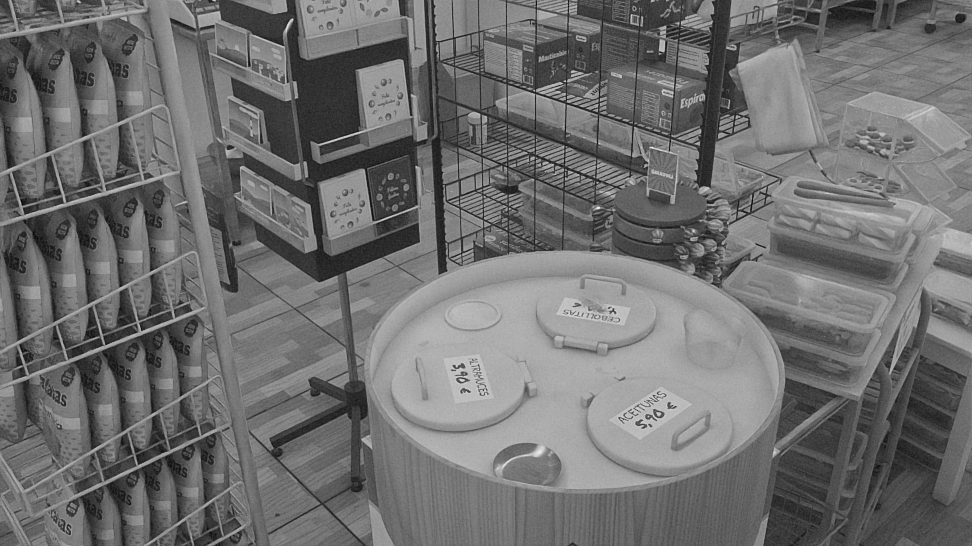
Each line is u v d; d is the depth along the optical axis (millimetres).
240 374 2875
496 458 1167
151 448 1544
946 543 2206
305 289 3331
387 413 1199
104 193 1248
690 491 1090
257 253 3584
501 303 1519
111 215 1358
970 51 5787
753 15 1850
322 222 2071
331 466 2490
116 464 1534
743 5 1902
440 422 1225
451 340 1425
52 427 1400
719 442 1175
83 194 1323
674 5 1937
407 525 1235
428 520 1183
